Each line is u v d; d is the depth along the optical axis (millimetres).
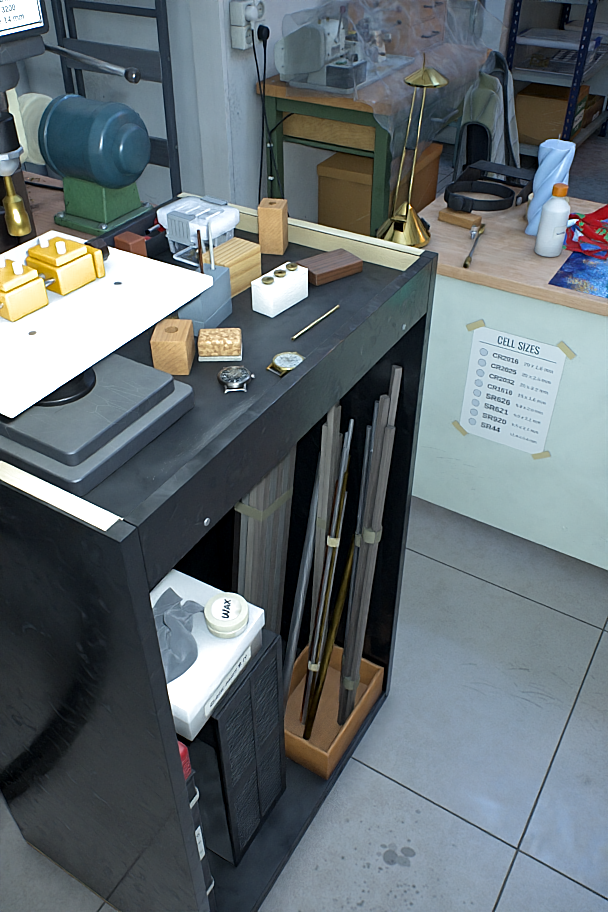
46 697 963
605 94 4733
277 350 934
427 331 1145
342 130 2285
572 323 1635
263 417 794
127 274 772
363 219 2641
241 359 916
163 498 691
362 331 940
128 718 854
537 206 1767
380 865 1452
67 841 1306
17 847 1482
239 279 1035
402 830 1502
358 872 1442
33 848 1481
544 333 1681
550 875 1436
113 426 758
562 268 1676
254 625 1149
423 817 1521
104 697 858
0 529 763
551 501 1915
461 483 2038
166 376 820
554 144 1702
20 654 928
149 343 949
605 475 1793
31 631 868
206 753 1579
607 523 1862
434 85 1617
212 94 2209
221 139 2276
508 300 1684
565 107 4037
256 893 1378
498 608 1922
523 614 1907
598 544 1909
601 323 1602
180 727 1082
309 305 1020
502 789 1564
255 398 857
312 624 1558
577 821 1513
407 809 1534
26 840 1472
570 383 1713
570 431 1779
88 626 777
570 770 1594
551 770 1594
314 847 1478
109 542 659
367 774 1590
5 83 613
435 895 1411
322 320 989
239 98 2253
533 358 1727
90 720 923
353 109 2162
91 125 1143
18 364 645
